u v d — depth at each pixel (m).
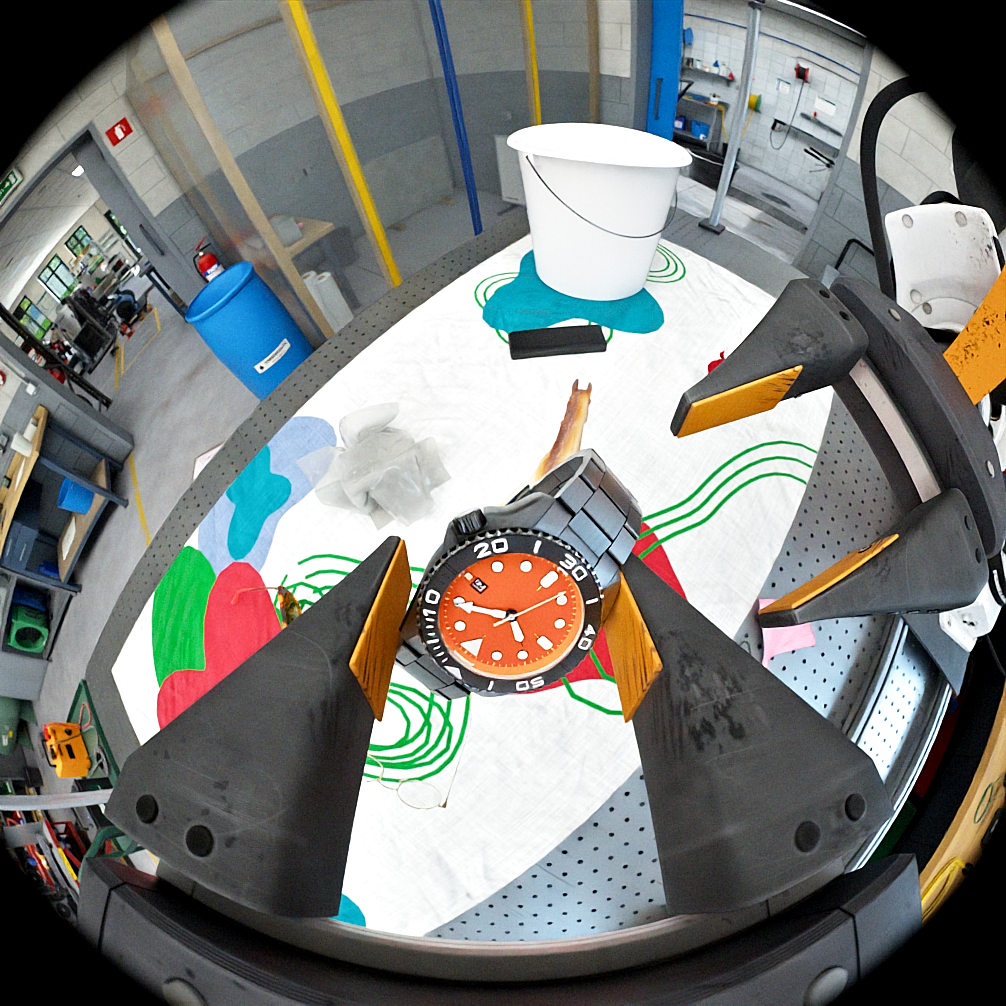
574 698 0.347
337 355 0.567
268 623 0.410
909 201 0.448
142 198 0.903
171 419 1.945
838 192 0.771
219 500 0.490
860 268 0.992
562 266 0.498
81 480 1.315
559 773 0.318
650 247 0.445
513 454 0.455
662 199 0.355
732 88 1.890
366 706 0.060
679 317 0.517
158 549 0.478
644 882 0.249
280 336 1.301
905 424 0.066
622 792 0.301
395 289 0.619
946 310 0.053
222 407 1.865
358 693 0.057
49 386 1.049
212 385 1.976
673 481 0.419
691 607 0.066
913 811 0.345
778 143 2.225
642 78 0.960
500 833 0.297
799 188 2.596
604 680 0.350
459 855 0.288
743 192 2.433
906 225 0.051
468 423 0.479
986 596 0.164
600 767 0.315
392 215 2.269
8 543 0.832
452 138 2.100
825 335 0.073
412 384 0.516
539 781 0.317
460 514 0.073
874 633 0.305
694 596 0.368
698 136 2.814
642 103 1.141
